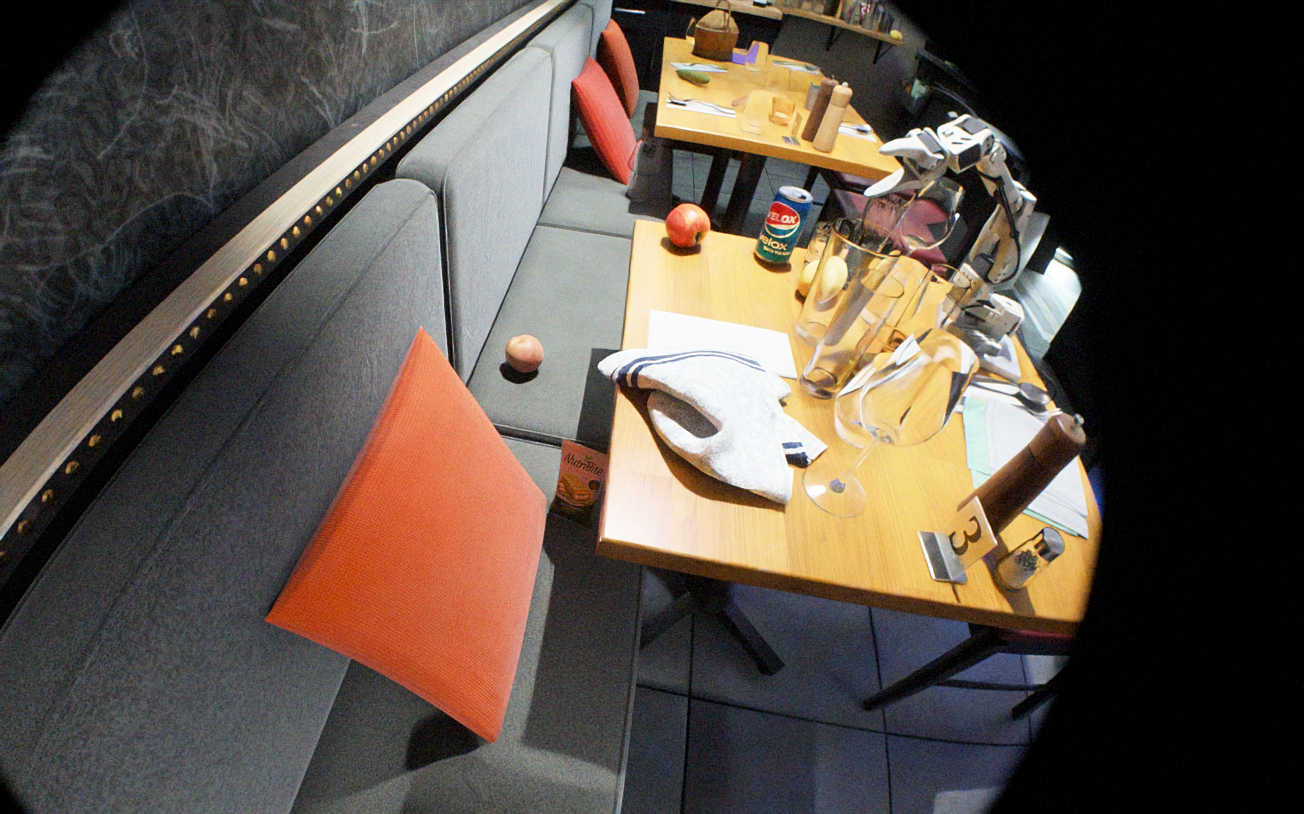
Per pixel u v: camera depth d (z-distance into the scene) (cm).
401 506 52.6
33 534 29.0
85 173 35.0
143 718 30.6
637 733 107.6
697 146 317.6
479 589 60.3
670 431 57.6
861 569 49.9
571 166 182.4
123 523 31.2
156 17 35.6
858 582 49.0
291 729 53.4
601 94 159.6
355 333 50.7
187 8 38.4
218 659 38.2
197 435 36.1
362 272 51.2
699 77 158.7
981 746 102.7
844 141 135.4
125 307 39.7
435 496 56.2
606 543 51.9
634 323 74.0
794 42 282.8
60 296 35.9
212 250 45.3
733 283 81.9
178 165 43.9
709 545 51.4
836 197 178.1
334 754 63.7
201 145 45.9
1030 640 74.6
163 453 34.8
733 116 139.6
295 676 52.3
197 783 37.4
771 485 53.6
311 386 44.8
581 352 115.1
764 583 51.5
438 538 55.3
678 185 282.0
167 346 37.2
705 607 118.9
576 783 62.8
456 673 57.7
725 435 52.7
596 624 75.8
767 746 105.7
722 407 54.1
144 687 30.4
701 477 56.8
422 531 53.7
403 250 58.2
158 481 33.4
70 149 33.0
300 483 46.0
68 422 31.6
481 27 112.7
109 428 33.7
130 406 35.2
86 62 31.1
